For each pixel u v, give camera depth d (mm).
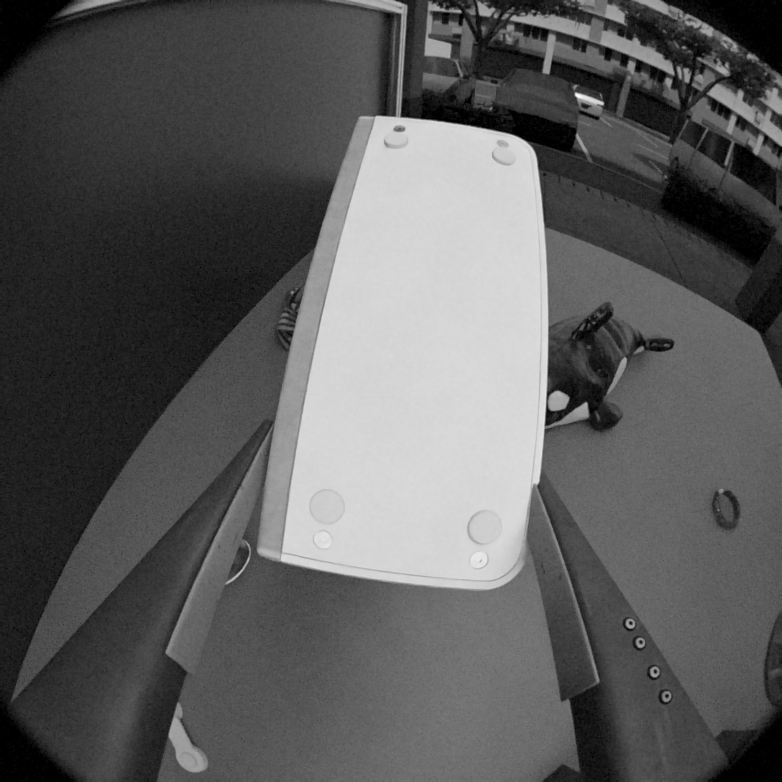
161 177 326
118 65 181
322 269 114
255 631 321
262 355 557
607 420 476
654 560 372
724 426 509
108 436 384
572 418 474
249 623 326
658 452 475
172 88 263
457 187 121
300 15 347
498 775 220
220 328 559
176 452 446
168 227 375
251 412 492
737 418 522
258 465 97
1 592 200
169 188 346
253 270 586
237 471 89
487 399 105
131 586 53
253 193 499
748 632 271
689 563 362
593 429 499
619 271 790
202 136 349
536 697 280
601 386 473
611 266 800
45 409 276
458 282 113
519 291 112
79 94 165
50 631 253
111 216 286
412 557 96
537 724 259
